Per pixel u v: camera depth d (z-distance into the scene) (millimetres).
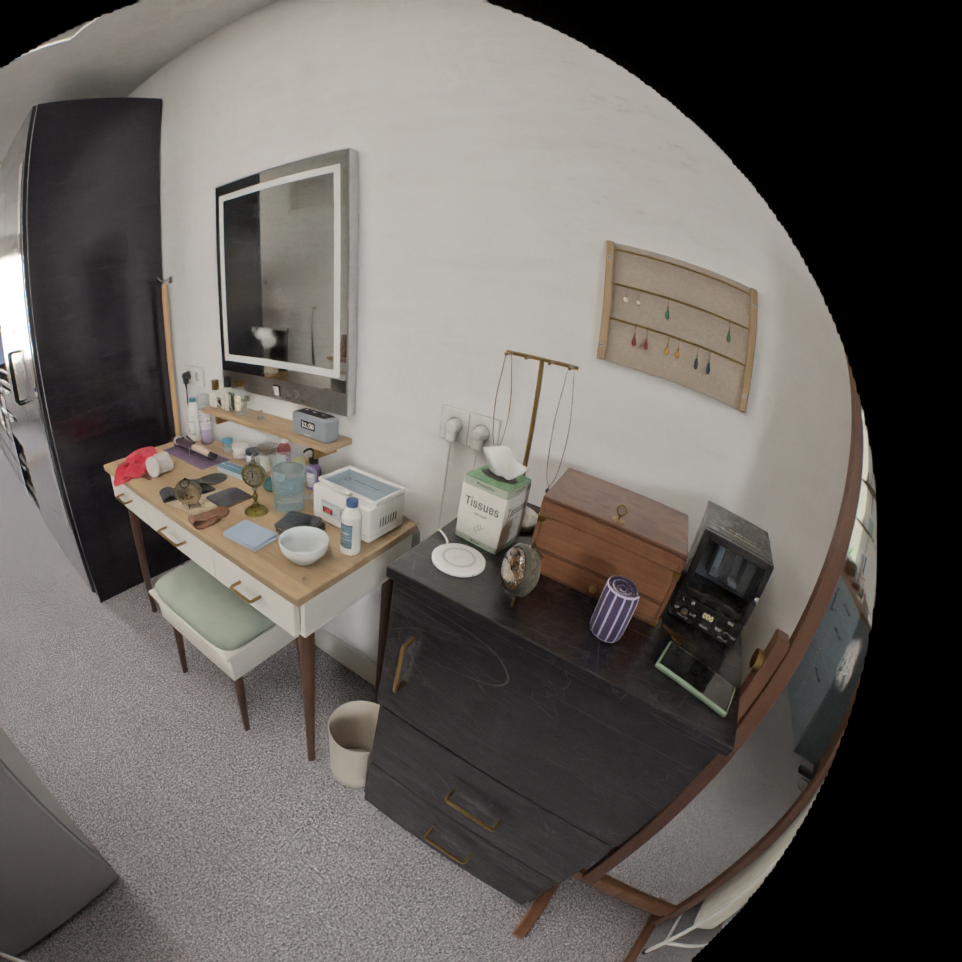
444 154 694
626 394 685
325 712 1541
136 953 755
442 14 390
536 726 625
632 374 659
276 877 1015
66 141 1004
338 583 1033
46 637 1817
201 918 886
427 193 777
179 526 1263
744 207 274
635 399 674
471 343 889
